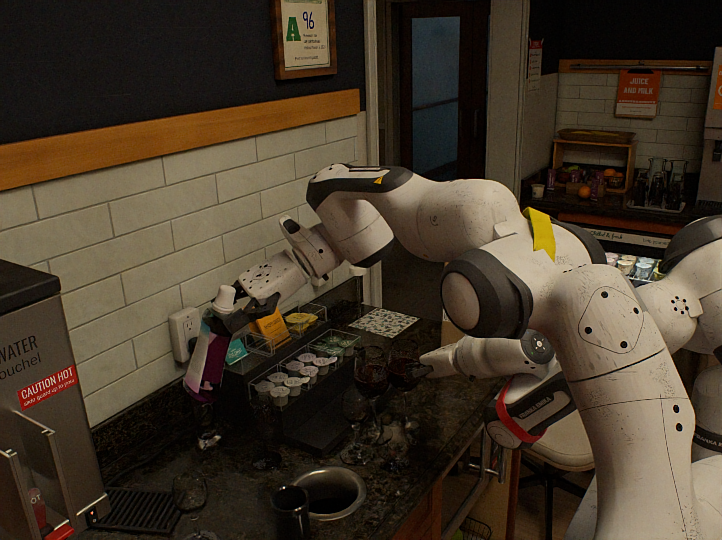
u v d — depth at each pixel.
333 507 1.663
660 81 3.439
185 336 1.480
